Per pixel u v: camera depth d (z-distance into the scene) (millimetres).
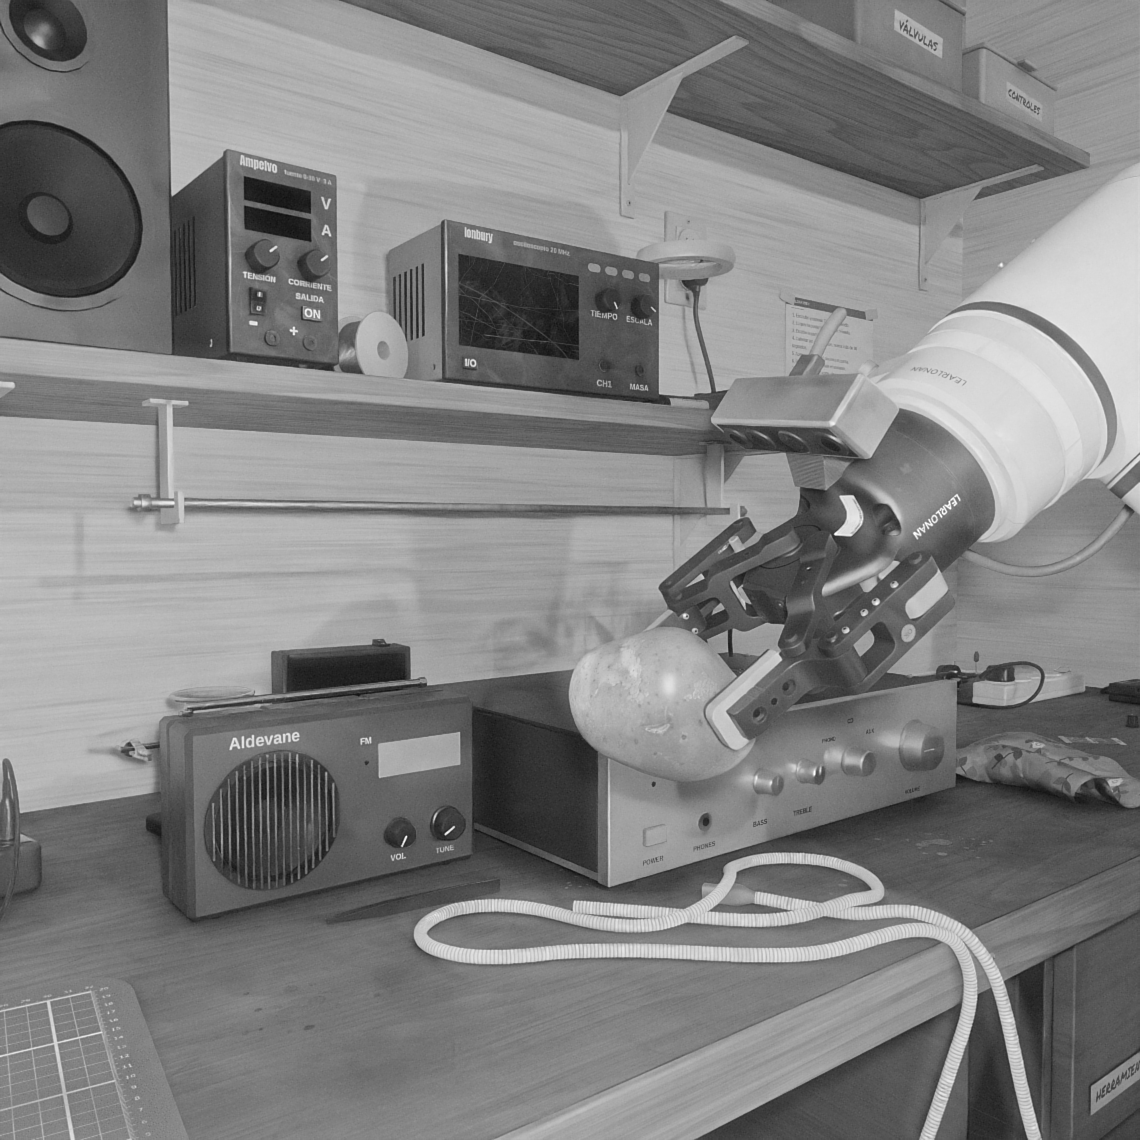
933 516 419
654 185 1308
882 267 1606
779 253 1458
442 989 539
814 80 1221
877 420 391
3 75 648
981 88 1374
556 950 572
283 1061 466
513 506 940
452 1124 416
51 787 899
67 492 899
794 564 439
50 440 889
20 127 653
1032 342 429
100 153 687
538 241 897
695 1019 505
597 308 938
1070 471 437
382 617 1092
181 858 631
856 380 385
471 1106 429
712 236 1375
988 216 1701
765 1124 1018
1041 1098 786
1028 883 699
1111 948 811
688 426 988
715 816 719
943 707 899
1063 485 444
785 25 1097
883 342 1615
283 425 942
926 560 383
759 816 749
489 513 1171
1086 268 442
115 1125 409
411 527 1109
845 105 1293
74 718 909
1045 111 1488
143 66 704
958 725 1266
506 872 724
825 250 1520
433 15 1065
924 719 881
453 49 1121
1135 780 921
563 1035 490
